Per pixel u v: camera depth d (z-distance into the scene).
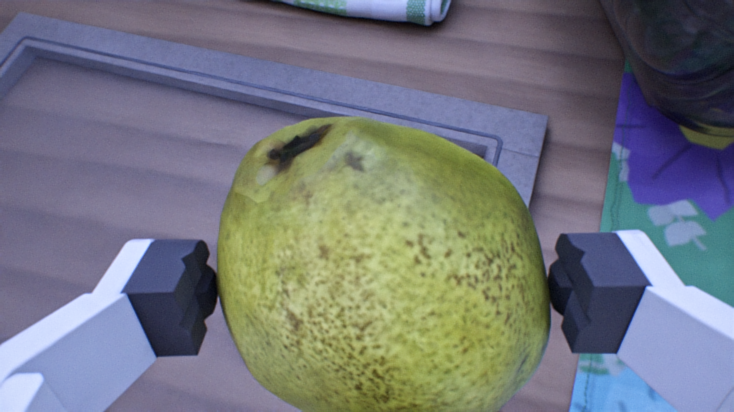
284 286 0.077
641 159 0.266
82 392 0.079
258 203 0.079
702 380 0.073
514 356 0.079
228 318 0.092
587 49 0.304
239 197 0.082
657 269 0.080
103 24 0.365
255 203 0.079
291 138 0.090
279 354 0.082
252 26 0.347
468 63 0.310
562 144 0.276
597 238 0.088
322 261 0.074
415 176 0.075
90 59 0.334
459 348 0.072
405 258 0.070
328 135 0.080
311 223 0.074
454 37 0.321
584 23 0.314
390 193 0.073
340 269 0.072
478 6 0.331
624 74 0.292
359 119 0.081
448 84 0.304
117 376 0.085
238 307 0.086
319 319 0.075
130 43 0.336
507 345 0.077
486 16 0.326
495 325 0.075
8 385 0.066
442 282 0.071
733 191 0.252
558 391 0.220
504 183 0.086
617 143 0.272
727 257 0.237
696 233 0.244
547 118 0.272
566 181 0.266
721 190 0.253
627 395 0.216
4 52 0.346
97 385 0.081
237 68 0.315
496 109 0.278
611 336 0.085
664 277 0.079
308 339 0.077
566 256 0.090
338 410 0.082
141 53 0.331
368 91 0.294
